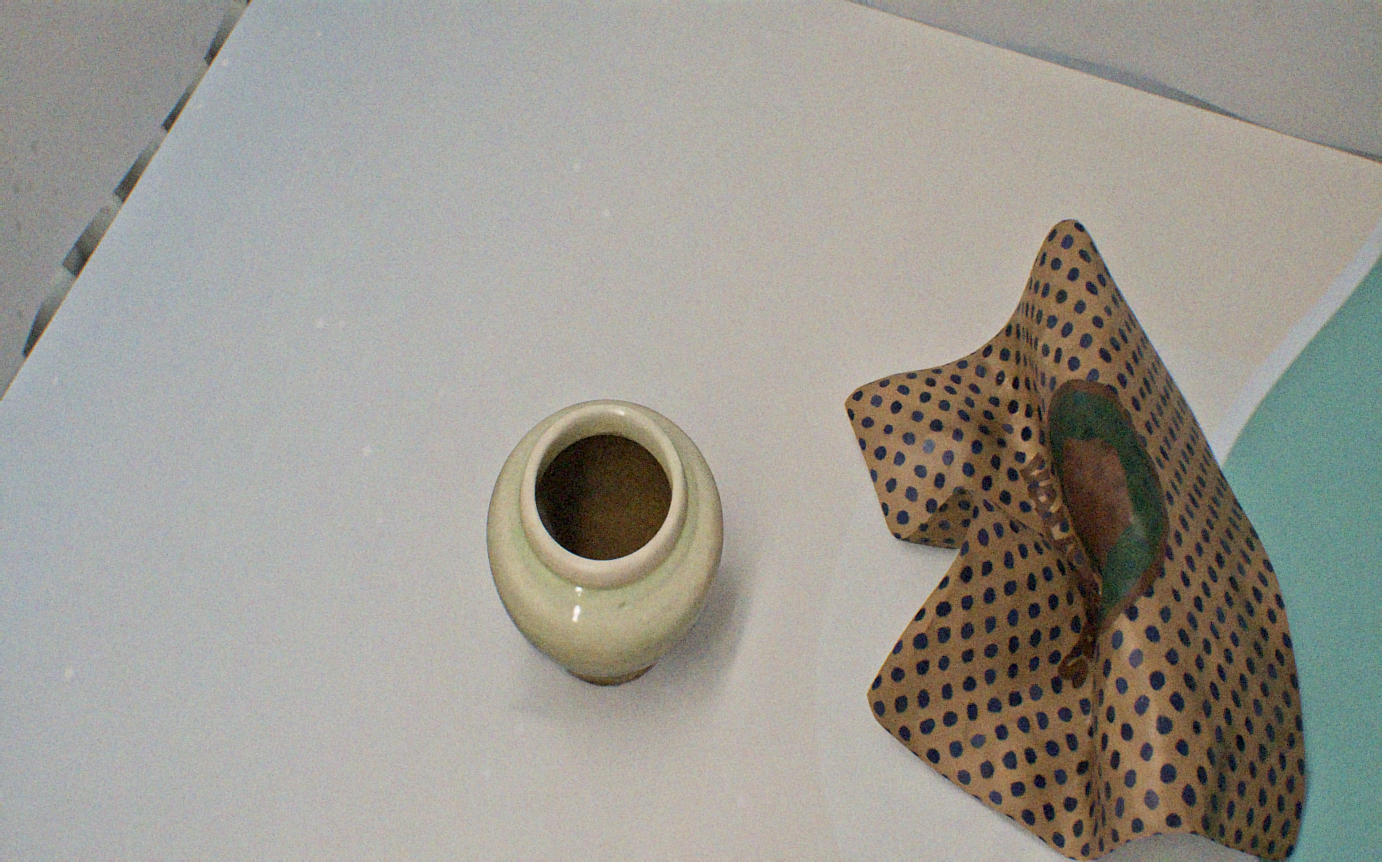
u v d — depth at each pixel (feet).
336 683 1.687
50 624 1.723
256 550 1.773
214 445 1.847
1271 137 2.113
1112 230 2.026
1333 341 1.933
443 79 2.164
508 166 2.080
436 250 2.004
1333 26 1.978
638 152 2.094
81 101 1.939
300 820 1.607
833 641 1.716
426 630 1.721
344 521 1.793
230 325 1.940
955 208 2.044
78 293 1.965
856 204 2.047
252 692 1.682
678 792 1.624
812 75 2.171
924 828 1.605
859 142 2.105
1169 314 1.954
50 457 1.837
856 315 1.952
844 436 1.857
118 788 1.624
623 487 1.728
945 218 2.035
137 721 1.663
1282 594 1.748
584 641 1.516
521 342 1.928
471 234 2.018
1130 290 1.974
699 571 1.552
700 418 1.870
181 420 1.865
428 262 1.994
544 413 1.873
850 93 2.153
